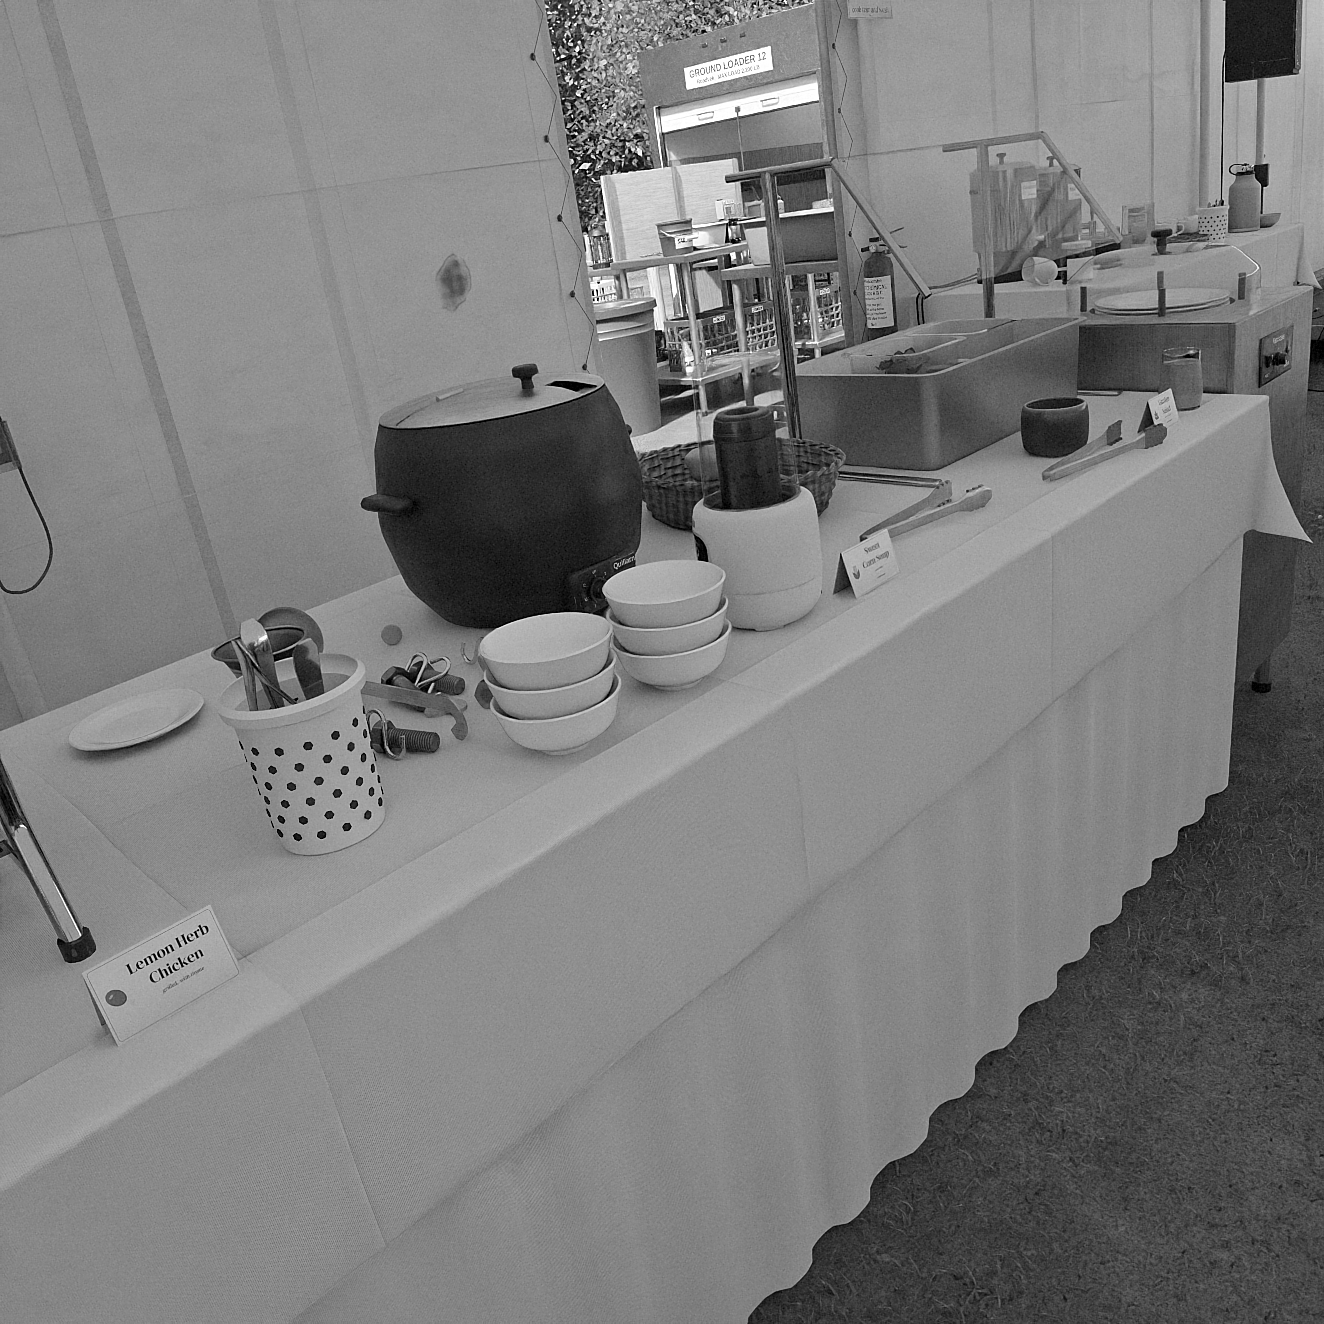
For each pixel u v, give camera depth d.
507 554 1.227
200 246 2.294
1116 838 1.729
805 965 1.184
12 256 2.050
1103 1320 1.185
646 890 0.942
